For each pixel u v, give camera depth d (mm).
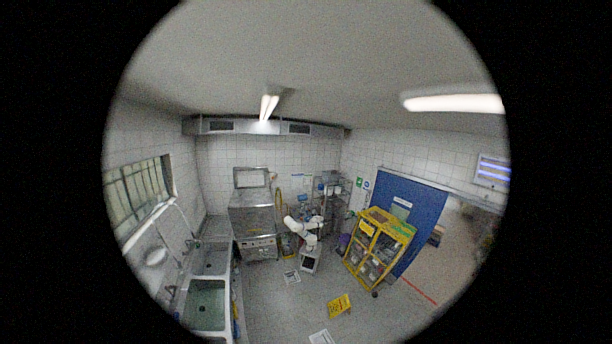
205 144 1750
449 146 884
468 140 637
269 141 2268
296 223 1468
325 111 1339
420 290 928
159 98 472
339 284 1544
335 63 415
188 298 450
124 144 292
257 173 2299
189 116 1303
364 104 899
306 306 1131
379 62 338
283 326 761
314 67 467
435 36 108
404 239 1049
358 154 2502
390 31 173
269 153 2319
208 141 1765
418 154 1318
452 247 1488
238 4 115
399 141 1609
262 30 229
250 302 1058
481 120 298
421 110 664
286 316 933
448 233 2047
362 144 2382
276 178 2492
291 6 149
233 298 917
